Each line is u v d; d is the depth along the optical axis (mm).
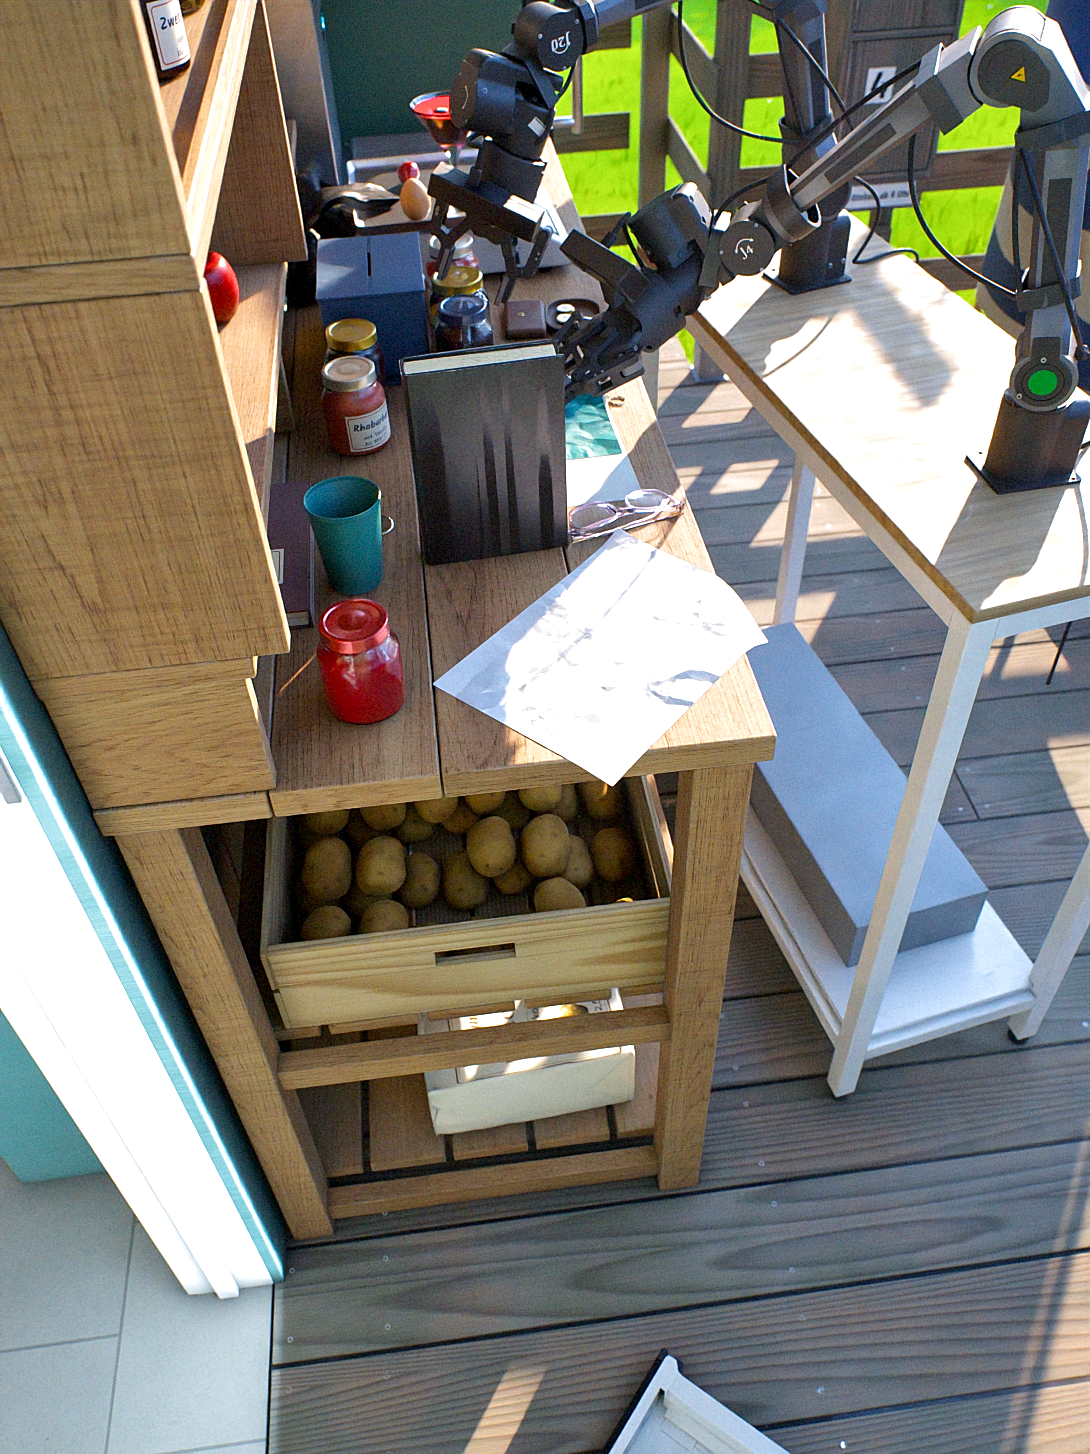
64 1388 1508
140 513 802
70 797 959
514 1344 1527
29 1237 1648
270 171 1350
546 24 1199
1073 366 1123
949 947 1761
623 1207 1650
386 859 1415
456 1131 1637
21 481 774
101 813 999
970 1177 1663
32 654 874
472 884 1448
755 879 1884
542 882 1386
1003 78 985
